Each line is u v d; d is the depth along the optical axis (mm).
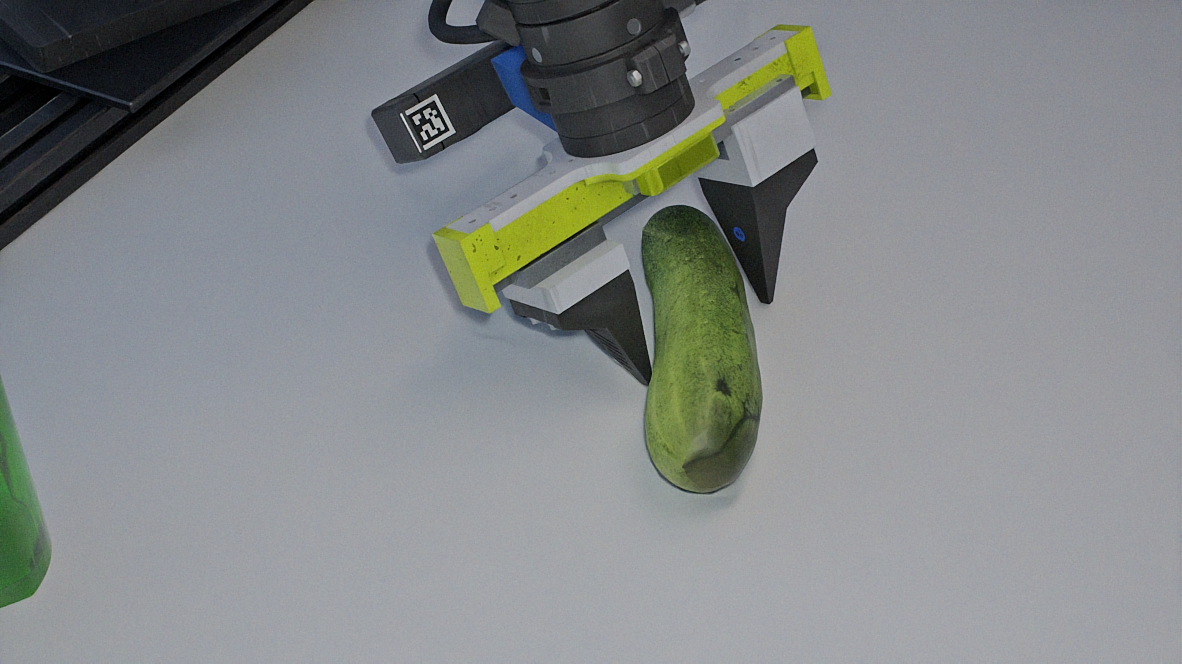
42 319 771
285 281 791
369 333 763
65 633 638
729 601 648
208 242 812
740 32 951
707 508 683
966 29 952
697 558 664
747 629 638
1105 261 799
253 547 669
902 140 873
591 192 683
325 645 633
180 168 857
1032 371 743
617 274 683
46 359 751
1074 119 886
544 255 677
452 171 854
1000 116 888
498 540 671
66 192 835
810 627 638
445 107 722
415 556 665
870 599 648
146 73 855
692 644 633
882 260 800
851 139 873
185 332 764
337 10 970
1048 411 724
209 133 880
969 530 674
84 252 807
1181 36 946
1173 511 681
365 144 872
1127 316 770
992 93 904
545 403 729
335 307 777
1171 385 736
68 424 721
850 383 737
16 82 873
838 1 975
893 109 893
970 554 665
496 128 882
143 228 821
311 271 796
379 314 773
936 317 770
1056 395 731
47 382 740
